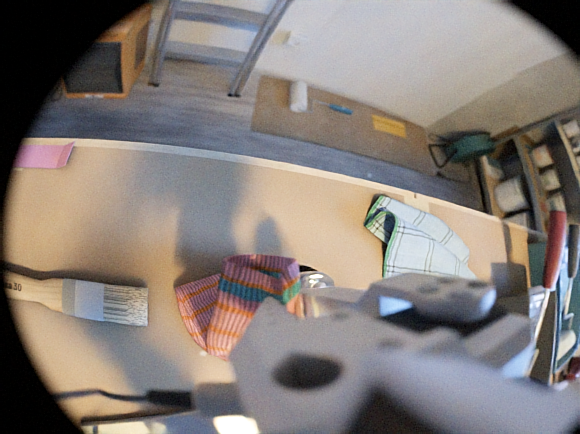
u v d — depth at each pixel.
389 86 1.333
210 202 0.220
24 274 0.126
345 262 0.271
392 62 1.132
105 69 0.627
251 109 1.143
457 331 0.058
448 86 1.271
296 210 0.257
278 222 0.246
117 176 0.183
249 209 0.236
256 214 0.238
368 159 1.410
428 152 1.680
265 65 1.155
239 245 0.226
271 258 0.138
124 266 0.177
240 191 0.235
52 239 0.146
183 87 0.995
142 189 0.193
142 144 0.197
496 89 1.212
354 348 0.050
